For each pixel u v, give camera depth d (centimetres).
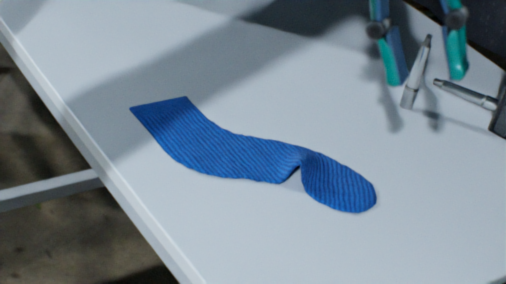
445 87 119.1
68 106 97.3
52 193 177.4
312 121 105.3
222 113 102.7
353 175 96.3
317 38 125.7
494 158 106.8
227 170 92.3
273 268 81.0
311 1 137.1
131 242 199.0
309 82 113.6
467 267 86.8
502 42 134.0
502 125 110.9
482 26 135.3
